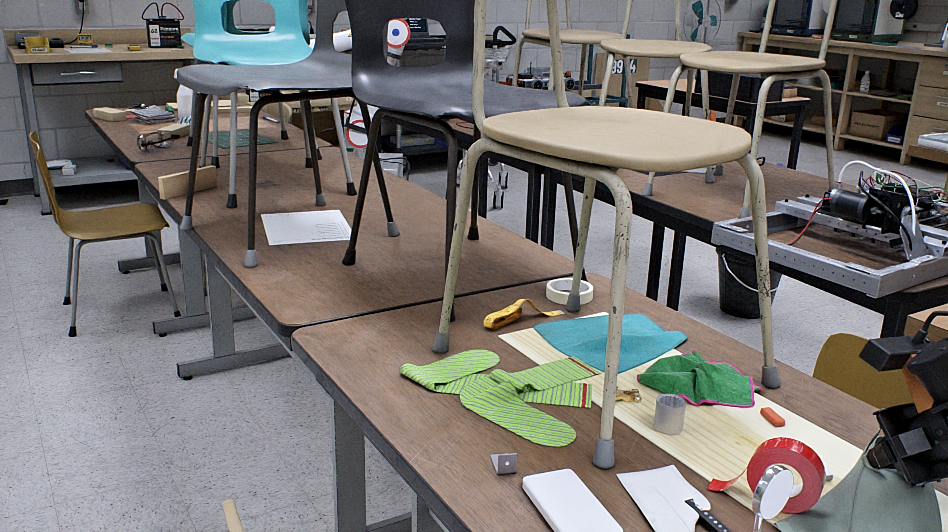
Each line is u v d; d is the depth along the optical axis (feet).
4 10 16.087
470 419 4.246
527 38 11.067
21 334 10.838
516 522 3.463
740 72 7.682
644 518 3.509
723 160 3.990
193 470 8.035
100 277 12.852
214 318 9.710
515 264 6.499
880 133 22.759
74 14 16.703
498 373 4.613
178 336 10.899
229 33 8.573
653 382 4.531
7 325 11.092
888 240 6.700
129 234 10.729
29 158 17.065
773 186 9.127
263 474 8.001
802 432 4.190
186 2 17.683
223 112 12.732
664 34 24.482
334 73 6.901
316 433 8.725
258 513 7.431
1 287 12.363
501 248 6.864
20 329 10.983
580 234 5.386
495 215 16.630
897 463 3.072
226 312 9.763
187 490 7.728
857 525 3.272
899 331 6.353
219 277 9.593
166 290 12.373
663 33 24.451
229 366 9.985
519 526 3.438
